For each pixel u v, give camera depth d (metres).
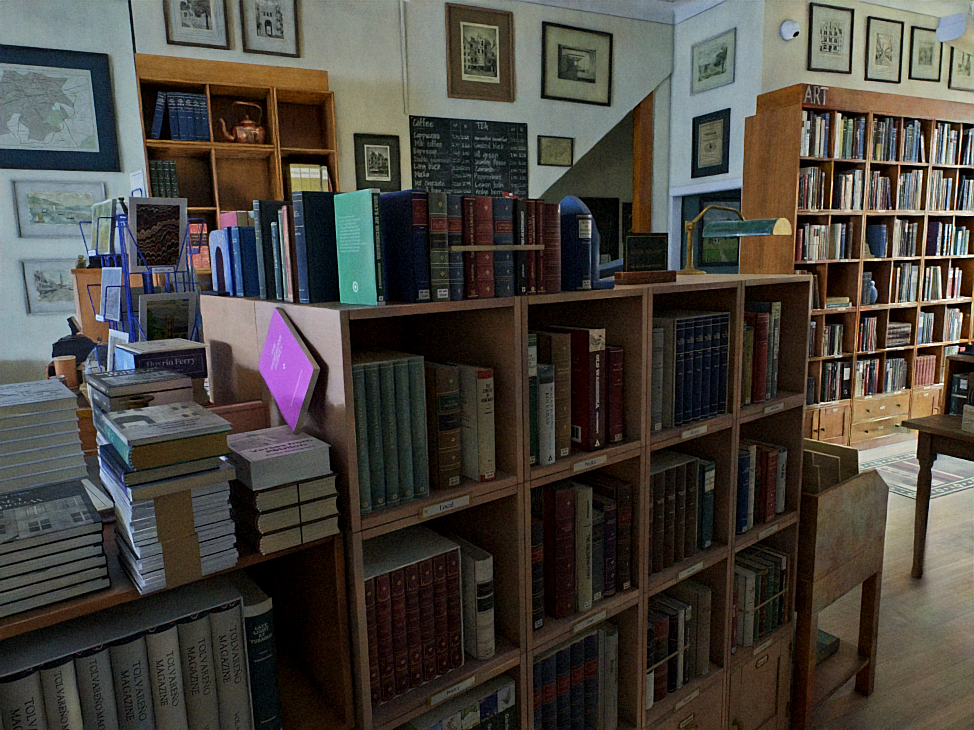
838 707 2.311
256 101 4.327
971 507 4.034
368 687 1.101
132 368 1.319
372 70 4.628
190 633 0.956
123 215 1.587
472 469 1.238
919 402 5.424
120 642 0.900
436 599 1.202
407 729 1.232
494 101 5.040
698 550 1.717
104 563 0.876
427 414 1.190
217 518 0.912
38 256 4.821
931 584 3.132
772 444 1.962
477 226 1.147
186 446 0.865
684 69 5.570
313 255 1.148
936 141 5.075
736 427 1.704
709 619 1.753
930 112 4.986
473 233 1.136
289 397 1.093
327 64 4.497
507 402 1.249
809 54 5.025
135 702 0.920
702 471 1.687
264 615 1.026
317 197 1.141
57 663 0.855
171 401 1.152
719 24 5.187
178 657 0.954
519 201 1.190
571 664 1.451
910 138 4.939
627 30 5.443
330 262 1.169
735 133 5.142
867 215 4.921
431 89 4.822
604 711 1.558
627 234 1.533
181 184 4.209
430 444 1.194
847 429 5.078
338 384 1.023
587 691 1.490
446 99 4.880
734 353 1.663
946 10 5.591
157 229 1.604
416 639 1.182
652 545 1.585
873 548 2.240
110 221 1.586
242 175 4.352
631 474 1.503
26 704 0.840
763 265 4.814
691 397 1.590
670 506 1.599
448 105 4.892
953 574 3.222
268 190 4.432
